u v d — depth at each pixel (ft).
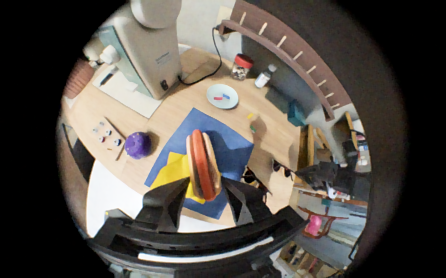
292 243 3.109
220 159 0.708
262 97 1.055
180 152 0.612
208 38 0.743
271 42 0.390
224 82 0.893
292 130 1.150
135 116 0.509
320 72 0.431
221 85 0.789
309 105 1.159
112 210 0.366
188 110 0.696
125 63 0.195
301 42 0.319
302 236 2.771
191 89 0.740
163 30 0.201
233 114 0.842
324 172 0.342
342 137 1.223
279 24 0.270
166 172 0.502
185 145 0.635
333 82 0.422
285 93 1.209
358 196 0.173
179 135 0.632
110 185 0.452
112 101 0.405
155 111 0.587
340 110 0.854
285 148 1.014
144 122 0.538
